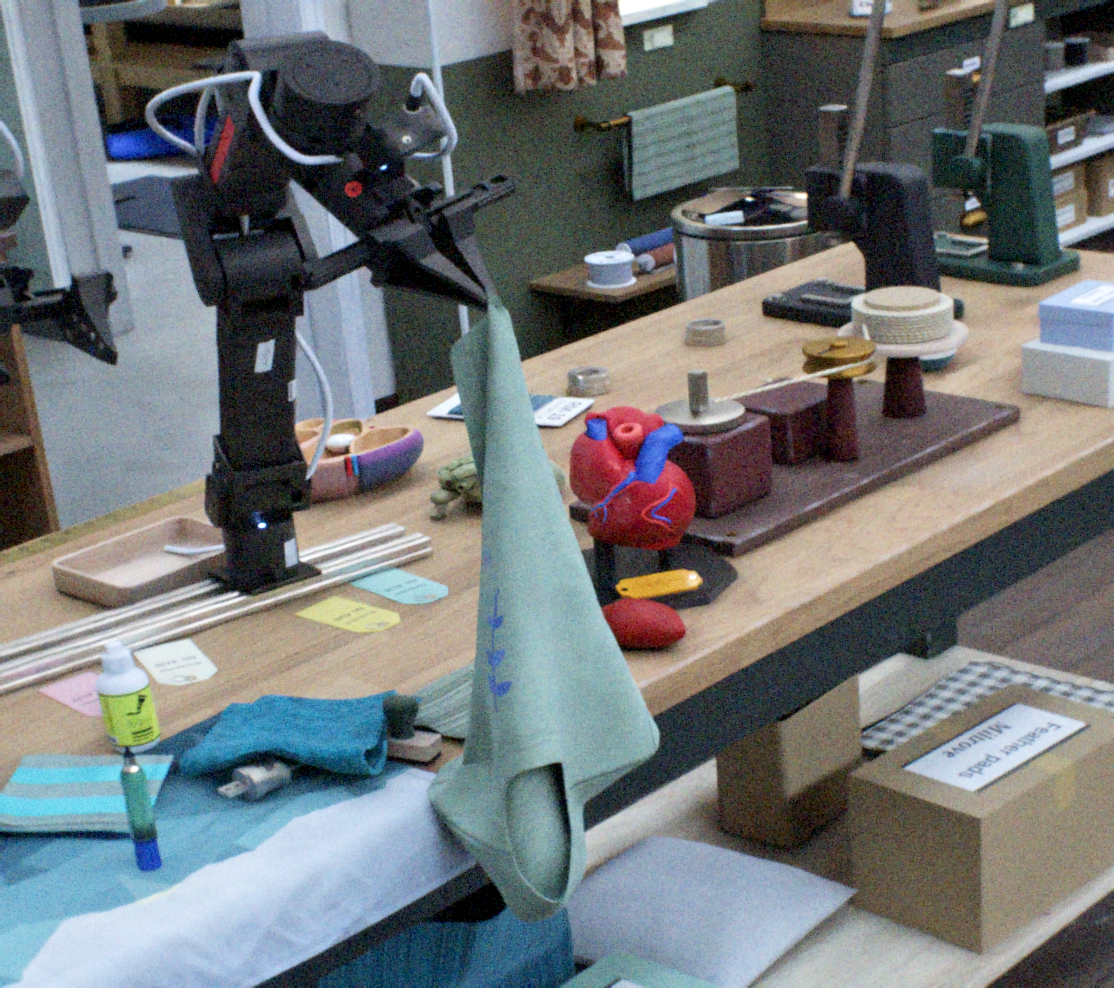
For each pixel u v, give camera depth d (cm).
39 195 564.0
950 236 309.2
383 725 173.9
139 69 811.2
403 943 219.7
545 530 158.8
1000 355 259.2
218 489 197.9
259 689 188.5
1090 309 239.5
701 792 295.0
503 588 157.7
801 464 225.4
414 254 152.9
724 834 284.5
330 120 151.8
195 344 572.5
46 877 161.4
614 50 459.3
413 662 191.5
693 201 449.3
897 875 259.9
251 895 158.0
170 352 567.3
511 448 155.9
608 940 253.7
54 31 550.1
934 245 268.8
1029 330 267.3
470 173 465.2
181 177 181.9
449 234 154.7
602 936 254.2
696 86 509.4
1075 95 615.0
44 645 196.3
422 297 477.7
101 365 560.6
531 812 163.0
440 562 211.9
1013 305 277.2
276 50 159.0
